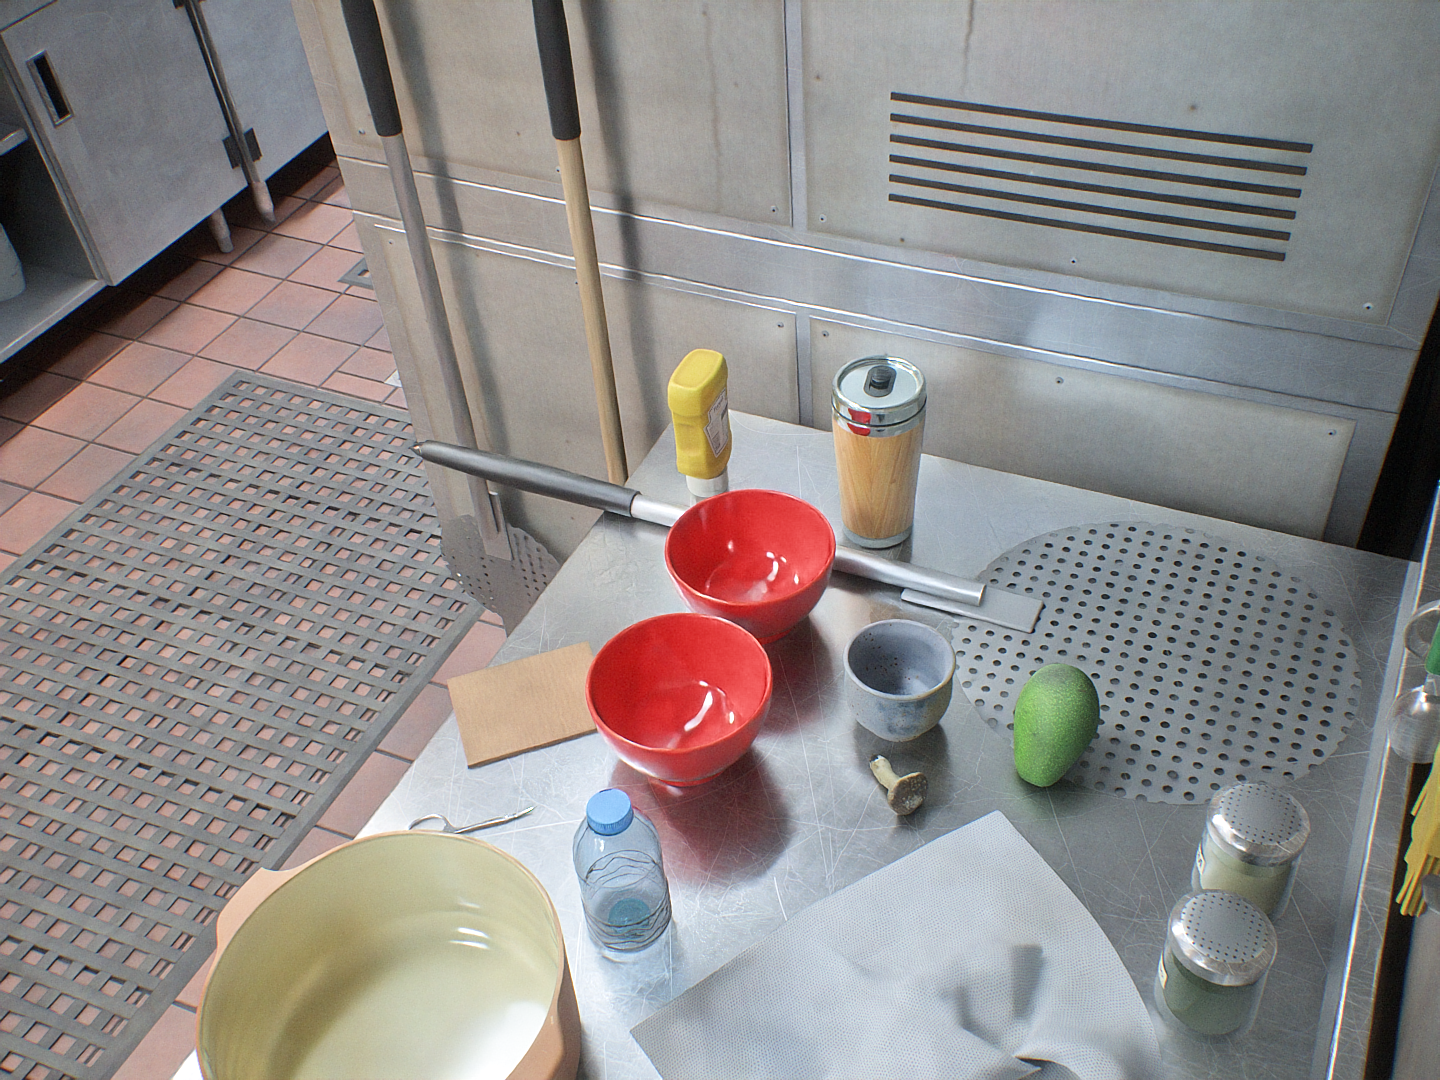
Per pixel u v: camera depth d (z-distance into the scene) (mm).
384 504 2908
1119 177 1307
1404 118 1184
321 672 2595
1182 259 1334
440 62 1537
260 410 3143
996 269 1421
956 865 1152
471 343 1797
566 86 1426
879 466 1333
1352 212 1247
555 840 1196
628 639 1240
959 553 1404
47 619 2728
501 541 1986
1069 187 1330
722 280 1570
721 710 1253
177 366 3282
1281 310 1329
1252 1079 1024
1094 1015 1057
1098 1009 1061
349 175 1700
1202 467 1472
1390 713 962
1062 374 1466
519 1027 1072
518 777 1244
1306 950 1089
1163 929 1106
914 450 1337
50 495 2994
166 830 2367
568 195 1506
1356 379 1346
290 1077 1059
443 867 1086
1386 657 1281
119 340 3365
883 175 1402
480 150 1591
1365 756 1208
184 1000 2156
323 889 1069
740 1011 1076
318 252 3590
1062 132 1302
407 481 2955
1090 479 1538
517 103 1529
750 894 1147
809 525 1342
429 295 1706
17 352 3351
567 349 1734
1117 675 1280
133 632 2689
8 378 3282
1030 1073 1021
